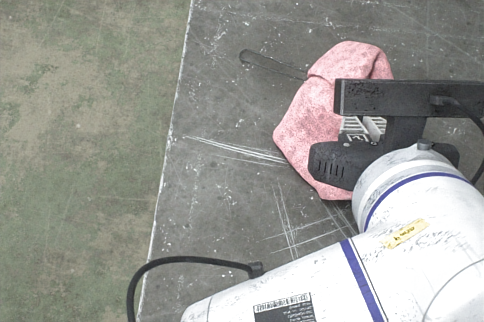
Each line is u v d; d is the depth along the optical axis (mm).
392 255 567
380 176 654
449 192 602
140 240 1771
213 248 855
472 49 974
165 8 2047
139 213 1799
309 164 749
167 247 854
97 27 2016
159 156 1863
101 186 1826
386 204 622
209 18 986
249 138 914
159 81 1952
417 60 966
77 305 1705
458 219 569
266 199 882
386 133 710
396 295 555
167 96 1934
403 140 697
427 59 967
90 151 1864
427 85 680
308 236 864
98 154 1861
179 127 918
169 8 2048
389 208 616
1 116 1899
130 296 487
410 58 967
